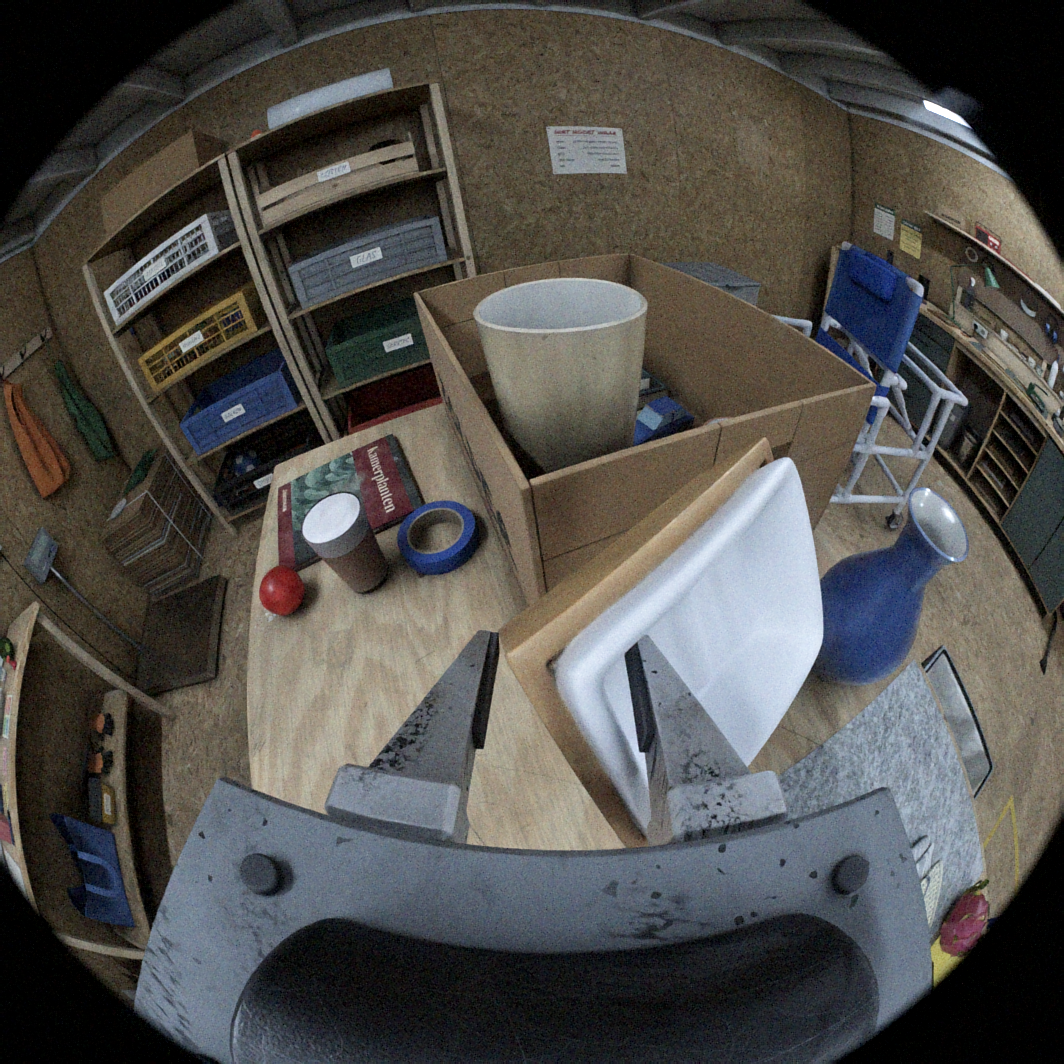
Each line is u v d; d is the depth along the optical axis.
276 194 0.890
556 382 0.233
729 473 0.118
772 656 0.140
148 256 0.779
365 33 0.525
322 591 0.506
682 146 1.357
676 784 0.061
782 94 0.895
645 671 0.090
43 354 0.775
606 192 1.572
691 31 0.601
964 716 0.463
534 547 0.276
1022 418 0.881
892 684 0.309
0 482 0.566
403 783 0.060
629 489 0.266
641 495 0.275
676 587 0.087
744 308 0.417
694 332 0.540
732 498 0.117
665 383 0.683
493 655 0.098
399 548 0.501
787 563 0.135
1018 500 0.923
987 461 1.235
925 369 1.453
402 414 1.804
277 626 0.478
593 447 0.276
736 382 0.501
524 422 0.270
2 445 0.559
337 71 0.689
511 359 0.232
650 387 0.640
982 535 1.225
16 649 0.473
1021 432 0.805
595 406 0.248
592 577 0.102
